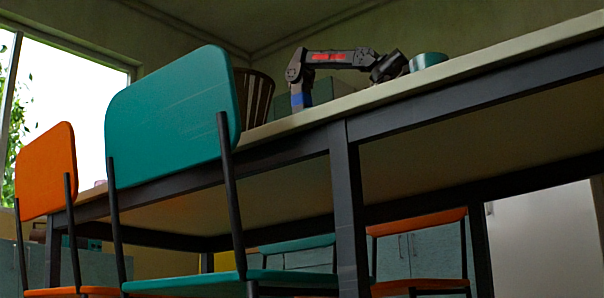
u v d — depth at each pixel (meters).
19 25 3.280
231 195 0.875
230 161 0.888
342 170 0.936
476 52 0.794
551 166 1.331
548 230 2.420
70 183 1.192
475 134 1.086
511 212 2.567
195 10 4.228
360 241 0.901
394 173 1.339
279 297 1.601
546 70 0.737
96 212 1.440
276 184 1.382
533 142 1.157
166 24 4.269
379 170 1.306
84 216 1.480
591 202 2.307
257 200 1.540
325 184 1.406
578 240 2.310
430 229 2.848
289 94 4.120
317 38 4.538
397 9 4.064
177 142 0.980
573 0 3.146
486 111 0.965
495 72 0.792
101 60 3.782
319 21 4.492
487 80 0.798
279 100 4.175
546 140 1.148
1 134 3.033
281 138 1.050
